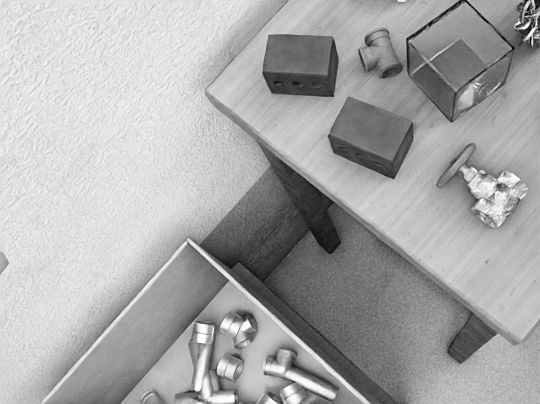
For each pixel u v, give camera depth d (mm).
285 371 1114
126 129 759
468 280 659
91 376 1015
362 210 703
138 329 1038
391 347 1446
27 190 693
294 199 1176
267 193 1216
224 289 1217
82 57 630
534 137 687
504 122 698
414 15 758
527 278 647
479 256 663
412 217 690
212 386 1136
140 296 966
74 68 631
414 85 733
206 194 1025
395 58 722
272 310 1016
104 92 688
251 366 1164
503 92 708
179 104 809
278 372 1115
